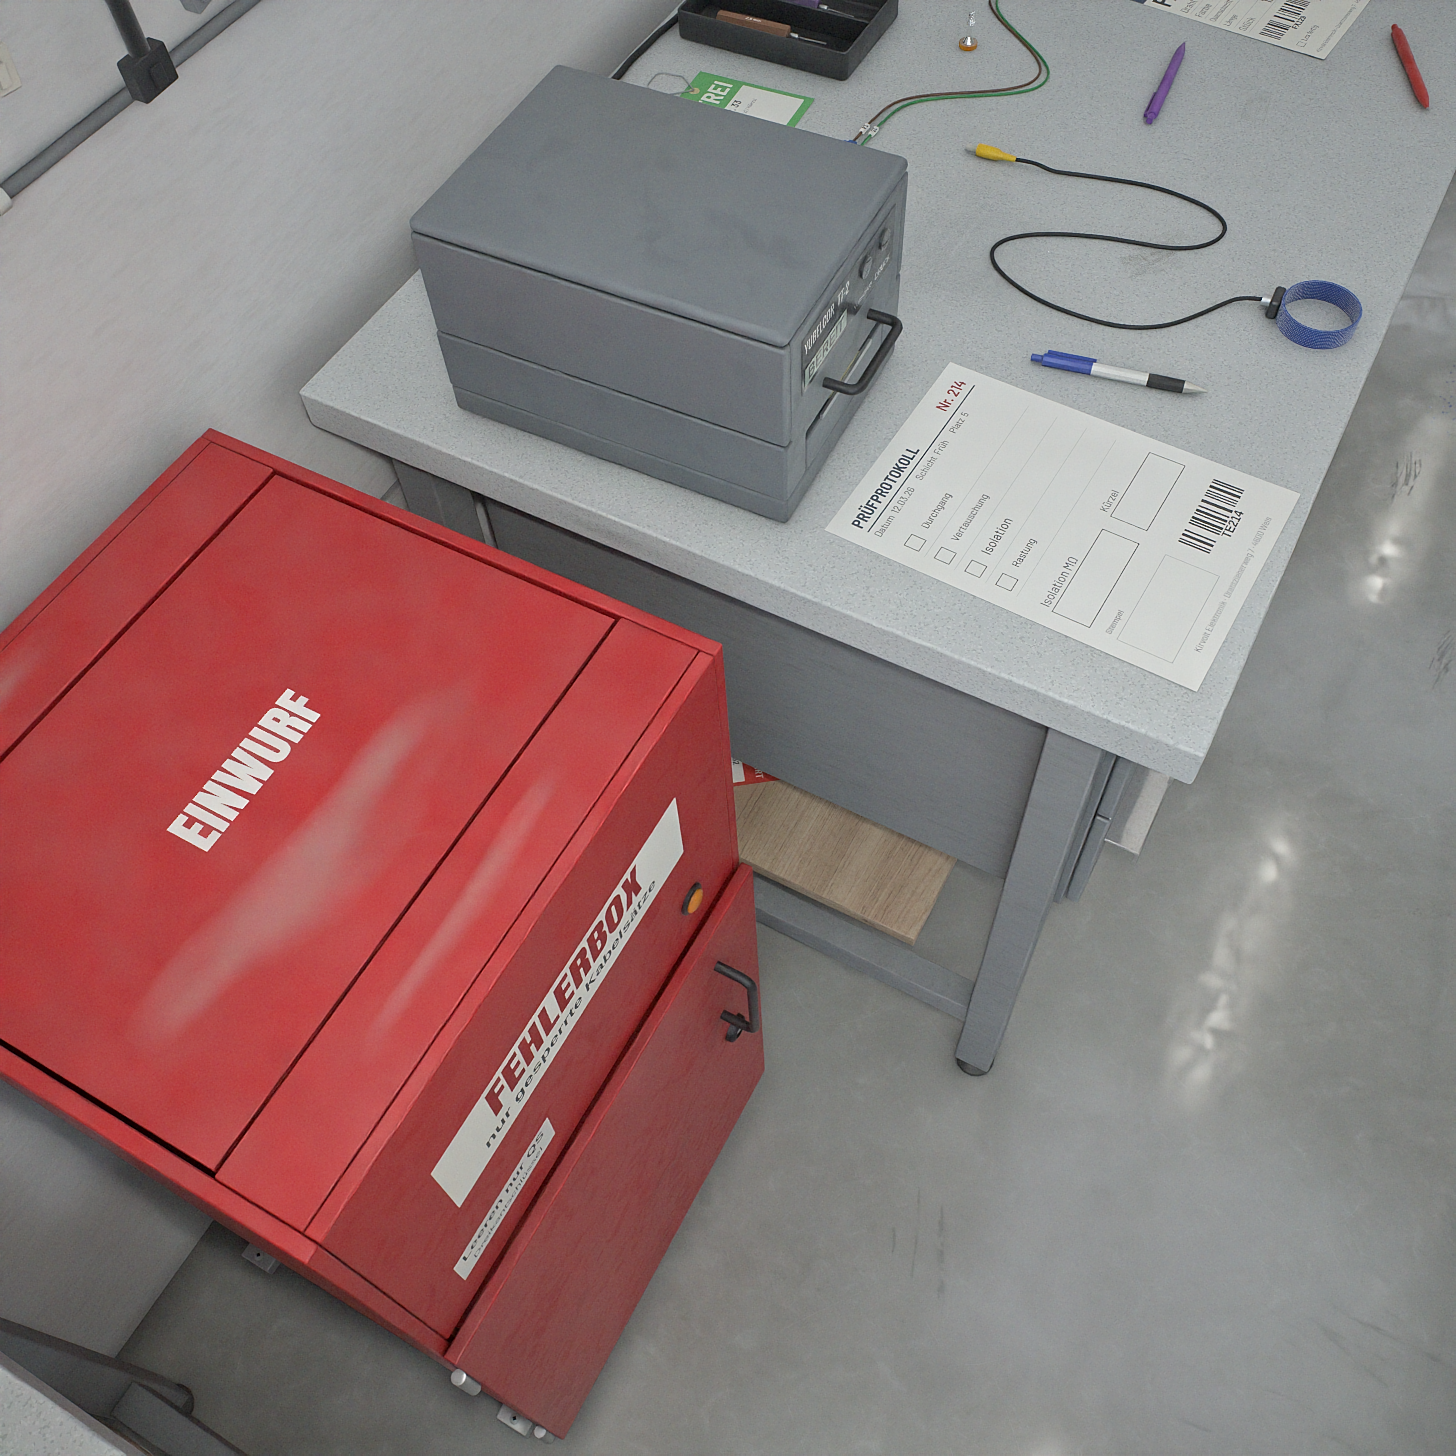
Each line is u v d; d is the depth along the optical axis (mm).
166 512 1024
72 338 961
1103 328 1151
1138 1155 1646
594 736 903
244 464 1047
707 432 997
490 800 880
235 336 1100
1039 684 960
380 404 1134
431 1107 800
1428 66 1331
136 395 1033
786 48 1352
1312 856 1851
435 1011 804
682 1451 1494
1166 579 1005
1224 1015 1736
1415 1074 1687
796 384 941
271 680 939
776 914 1637
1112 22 1390
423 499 1263
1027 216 1232
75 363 972
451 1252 934
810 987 1776
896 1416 1505
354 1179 753
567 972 919
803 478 1036
